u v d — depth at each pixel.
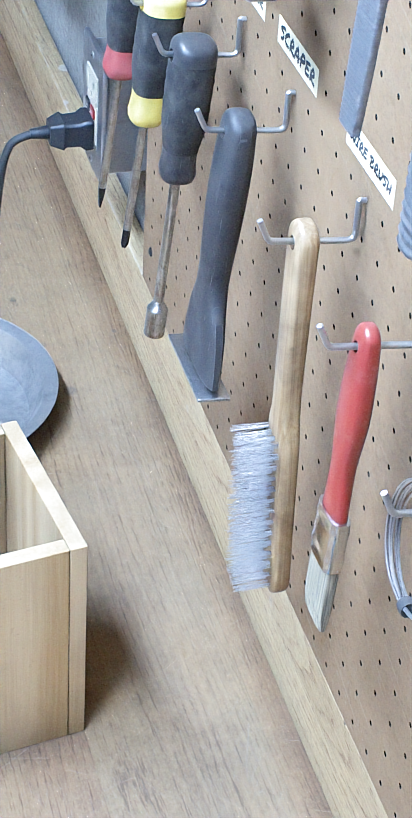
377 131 0.989
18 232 1.804
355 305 1.056
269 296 1.218
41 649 1.225
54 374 1.568
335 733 1.211
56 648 1.231
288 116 1.122
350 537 1.116
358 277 1.046
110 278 1.721
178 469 1.525
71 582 1.201
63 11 1.886
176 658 1.351
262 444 1.108
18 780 1.251
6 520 1.325
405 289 0.977
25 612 1.200
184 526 1.468
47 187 1.875
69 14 1.859
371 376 0.943
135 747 1.280
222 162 1.120
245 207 1.141
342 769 1.206
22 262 1.762
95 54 1.517
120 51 1.341
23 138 1.550
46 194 1.864
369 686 1.115
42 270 1.752
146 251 1.544
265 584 1.159
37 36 1.947
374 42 0.827
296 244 1.015
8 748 1.268
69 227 1.816
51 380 1.562
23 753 1.270
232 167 1.117
